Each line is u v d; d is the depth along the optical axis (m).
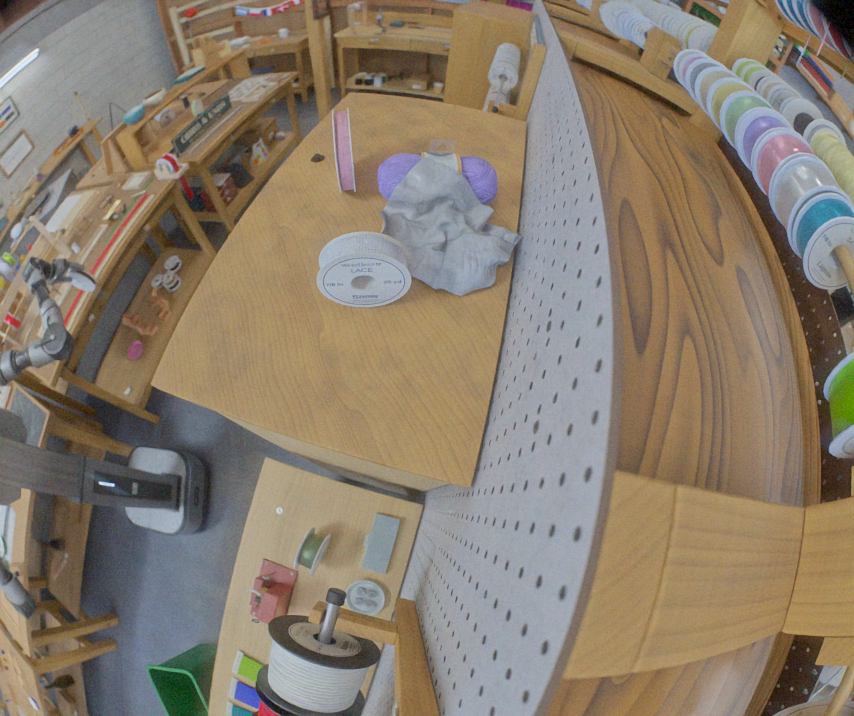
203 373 0.372
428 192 0.398
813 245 0.110
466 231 0.413
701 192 0.289
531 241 0.369
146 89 2.528
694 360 0.203
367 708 0.569
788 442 0.184
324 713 0.261
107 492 0.884
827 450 0.182
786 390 0.202
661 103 0.436
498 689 0.122
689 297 0.223
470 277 0.396
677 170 0.298
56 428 0.942
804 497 0.166
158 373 0.369
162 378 0.367
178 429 1.732
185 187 1.324
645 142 0.313
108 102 2.079
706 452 0.180
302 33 2.206
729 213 0.285
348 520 0.808
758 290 0.241
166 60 2.475
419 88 2.607
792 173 0.110
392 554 0.785
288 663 0.281
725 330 0.216
